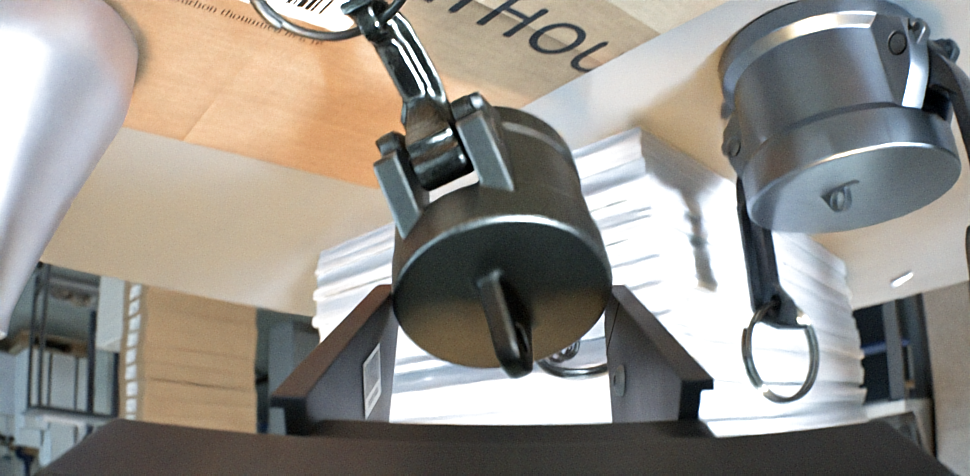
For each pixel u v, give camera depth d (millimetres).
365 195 320
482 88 225
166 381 2050
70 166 159
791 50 185
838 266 452
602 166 270
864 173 179
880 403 4141
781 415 311
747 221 241
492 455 71
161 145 257
